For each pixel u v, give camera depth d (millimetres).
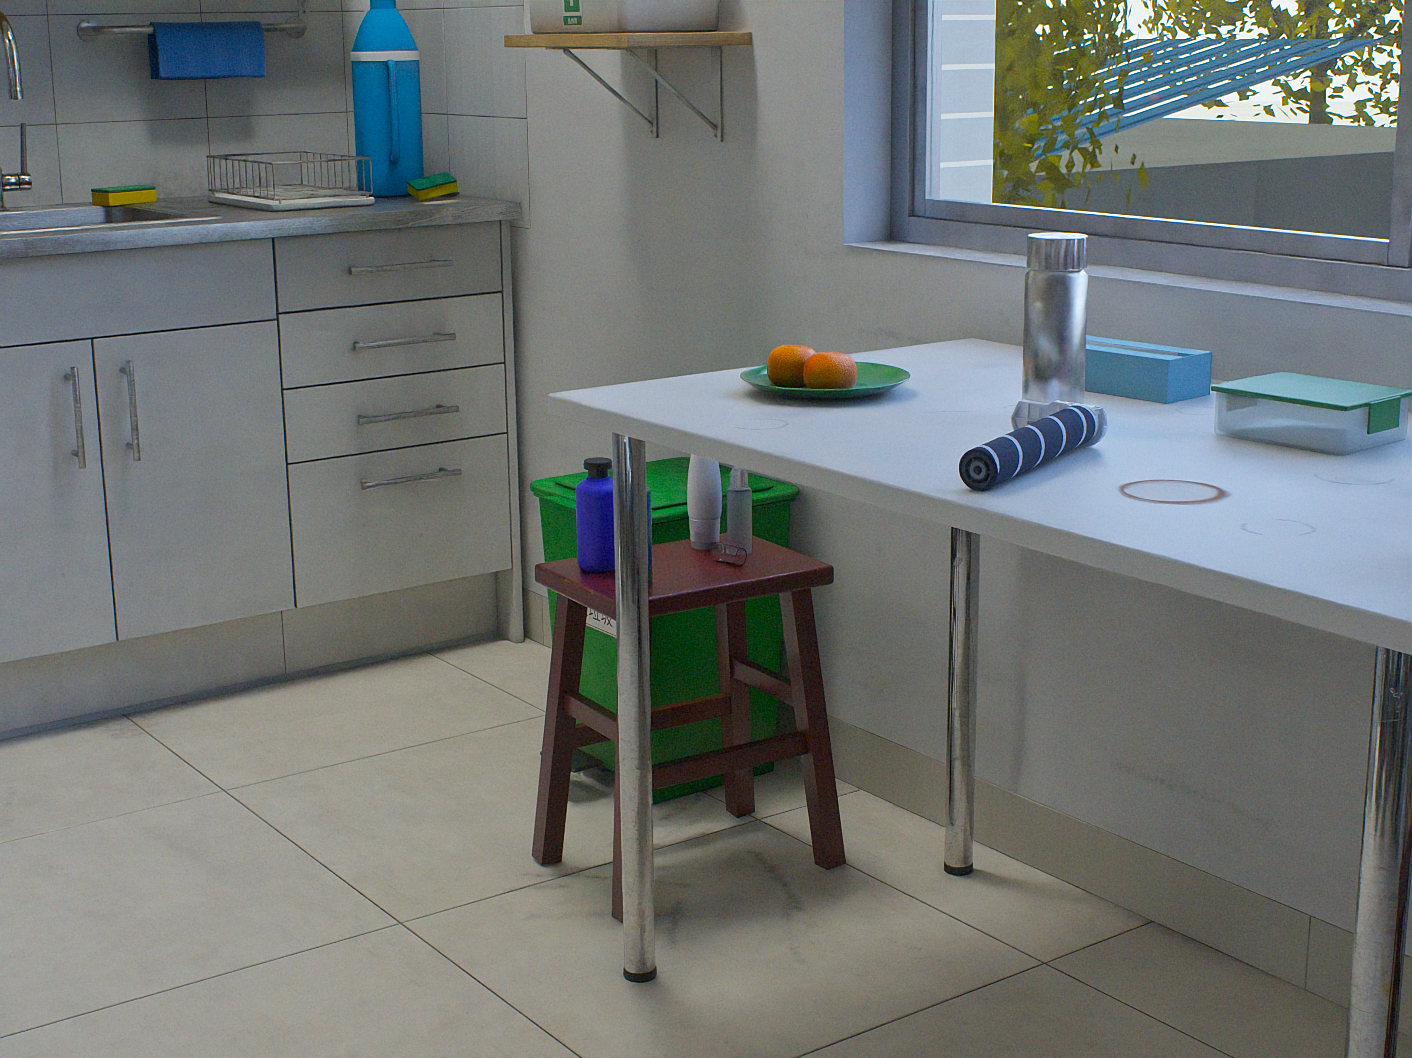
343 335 3549
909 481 1879
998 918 2665
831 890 2759
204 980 2514
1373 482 1852
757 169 3104
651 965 2499
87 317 3274
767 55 3042
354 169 4105
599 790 3133
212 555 3482
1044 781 2781
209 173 3927
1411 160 2272
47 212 3636
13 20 3652
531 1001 2452
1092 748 2694
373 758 3281
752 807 3025
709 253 3241
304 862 2872
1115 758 2661
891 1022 2392
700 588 2631
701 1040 2352
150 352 3348
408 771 3222
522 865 2854
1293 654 2392
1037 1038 2346
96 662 3462
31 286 3211
